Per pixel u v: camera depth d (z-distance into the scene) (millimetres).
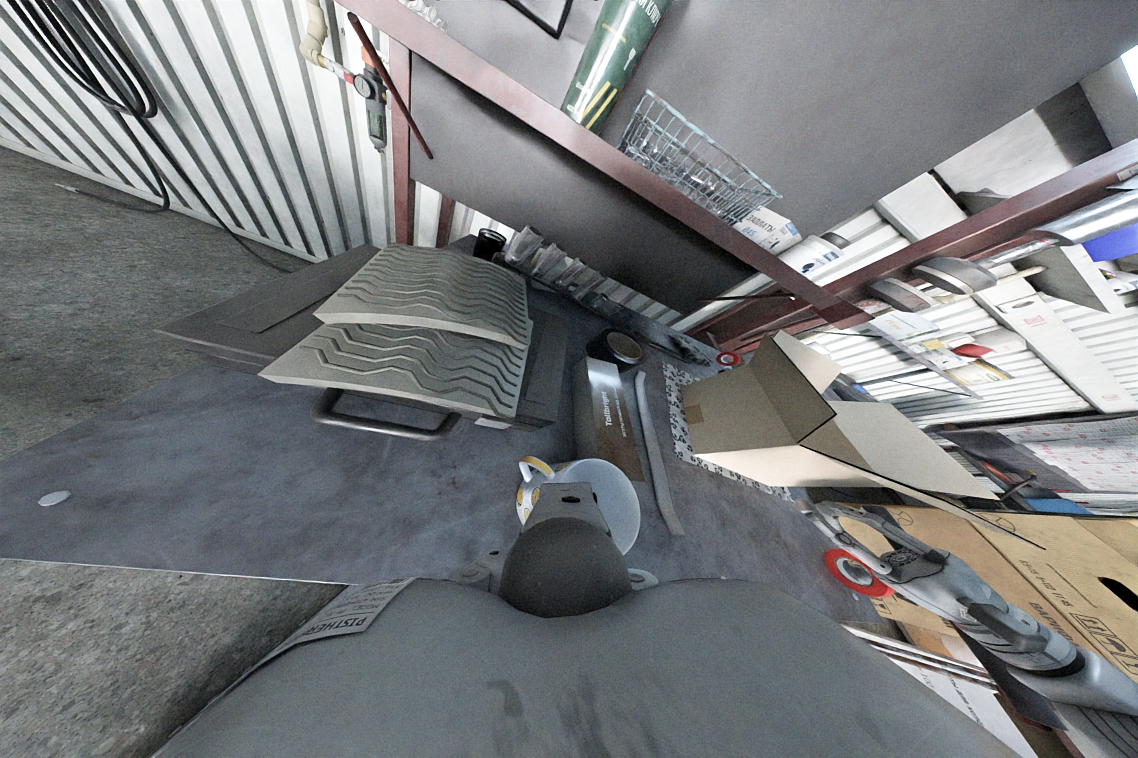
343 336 176
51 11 599
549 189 503
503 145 452
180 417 166
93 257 811
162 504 140
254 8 554
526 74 373
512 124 425
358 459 193
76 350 652
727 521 316
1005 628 185
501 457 244
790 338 399
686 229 527
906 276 520
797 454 293
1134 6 263
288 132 745
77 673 406
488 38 350
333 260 245
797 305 644
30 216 811
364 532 168
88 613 441
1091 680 184
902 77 324
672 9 308
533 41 346
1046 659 197
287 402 198
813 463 302
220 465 160
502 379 213
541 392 246
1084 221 353
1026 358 1034
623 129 409
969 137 358
